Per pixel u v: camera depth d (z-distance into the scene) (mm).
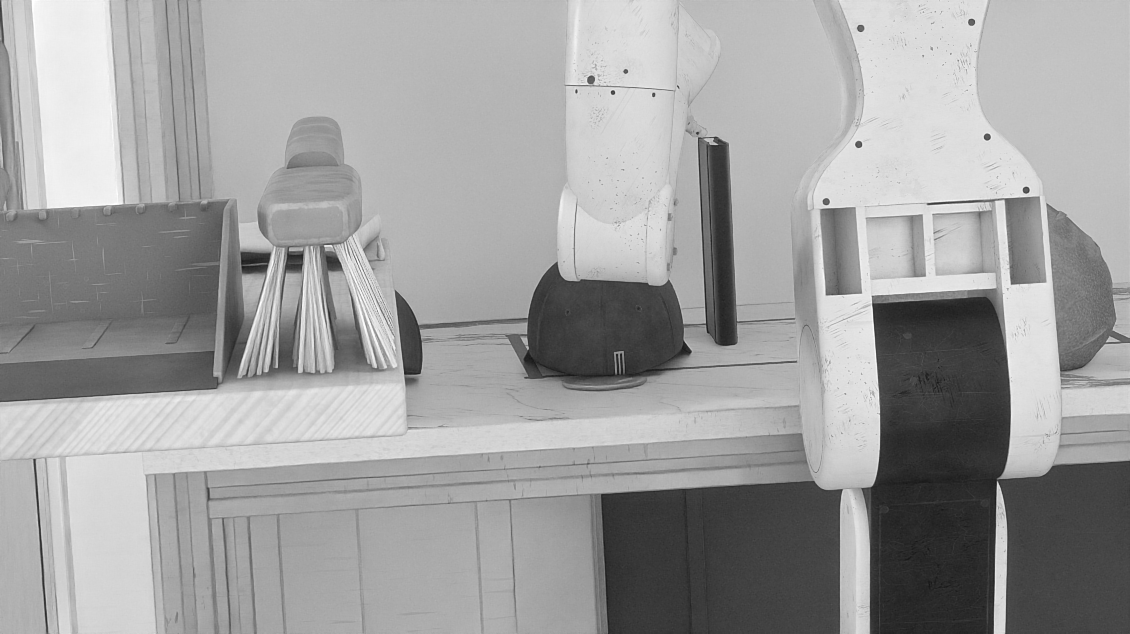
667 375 3007
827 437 2396
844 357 2389
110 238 1148
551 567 3743
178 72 3458
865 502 2489
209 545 2753
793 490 3832
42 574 2415
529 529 3735
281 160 3518
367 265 1101
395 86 3518
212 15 3492
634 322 2983
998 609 2512
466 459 2760
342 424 952
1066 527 3863
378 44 3510
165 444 948
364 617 3746
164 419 948
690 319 3465
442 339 3398
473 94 3525
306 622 3741
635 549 3826
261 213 984
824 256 2517
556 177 3544
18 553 2246
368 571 3739
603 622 3814
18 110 2416
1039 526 3860
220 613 3520
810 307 2435
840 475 2419
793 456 2793
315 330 979
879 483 2443
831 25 2463
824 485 2442
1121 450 2803
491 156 3536
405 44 3513
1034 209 2434
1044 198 2416
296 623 3741
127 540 3451
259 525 3722
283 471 2749
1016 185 2425
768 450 2779
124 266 1150
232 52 3499
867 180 2416
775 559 3841
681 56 2634
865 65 2416
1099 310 2883
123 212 1147
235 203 1137
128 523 3449
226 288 1034
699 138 3299
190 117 3474
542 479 2769
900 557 2478
